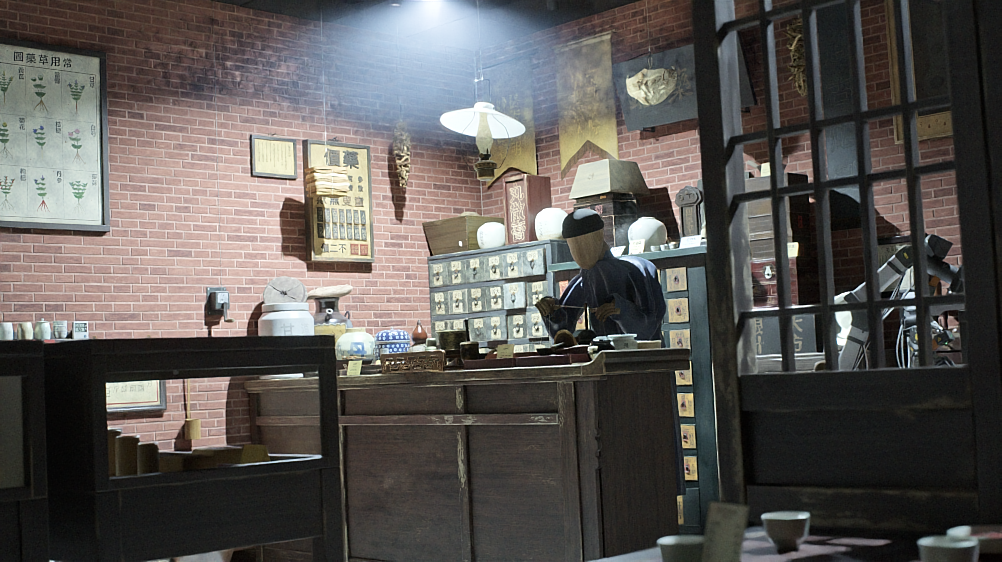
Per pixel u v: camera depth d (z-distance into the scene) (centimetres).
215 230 683.5
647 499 534.1
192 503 245.1
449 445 575.5
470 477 565.5
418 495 590.1
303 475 263.8
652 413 540.9
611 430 521.6
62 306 619.1
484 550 558.6
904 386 189.4
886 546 168.2
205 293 676.3
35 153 614.1
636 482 530.0
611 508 517.7
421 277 783.6
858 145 196.8
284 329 670.8
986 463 179.6
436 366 576.1
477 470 562.4
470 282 757.8
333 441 269.1
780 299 206.5
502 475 551.3
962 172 182.7
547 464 532.6
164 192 663.7
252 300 696.4
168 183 665.8
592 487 513.5
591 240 591.2
